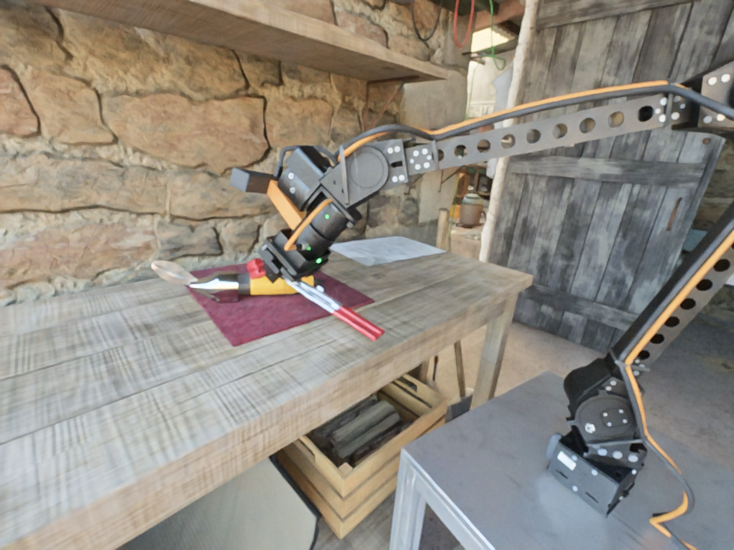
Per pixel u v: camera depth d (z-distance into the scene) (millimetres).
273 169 865
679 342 2254
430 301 681
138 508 338
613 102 1758
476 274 849
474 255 2745
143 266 730
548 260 2155
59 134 578
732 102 328
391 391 1169
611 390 459
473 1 971
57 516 265
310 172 456
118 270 701
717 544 462
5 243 573
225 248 840
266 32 580
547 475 548
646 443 450
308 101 876
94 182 622
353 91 955
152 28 594
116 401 384
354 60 733
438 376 1772
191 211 748
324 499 841
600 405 458
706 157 1565
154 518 354
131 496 298
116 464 309
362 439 924
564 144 388
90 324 530
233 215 824
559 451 528
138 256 720
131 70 622
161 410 372
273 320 564
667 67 1591
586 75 1813
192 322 553
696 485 546
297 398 406
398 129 380
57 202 598
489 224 2428
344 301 648
